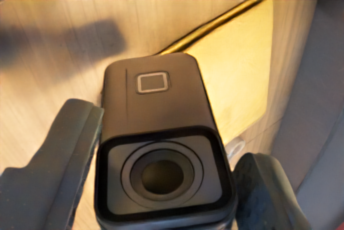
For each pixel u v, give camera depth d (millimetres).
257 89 287
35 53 144
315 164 423
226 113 283
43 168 55
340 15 261
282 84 346
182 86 108
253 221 77
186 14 189
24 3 124
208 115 98
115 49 174
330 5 264
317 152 388
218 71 232
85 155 64
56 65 156
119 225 68
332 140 393
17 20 127
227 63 232
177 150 85
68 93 173
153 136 88
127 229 70
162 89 107
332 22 273
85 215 269
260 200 79
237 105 286
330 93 321
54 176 54
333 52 290
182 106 101
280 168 89
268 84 324
